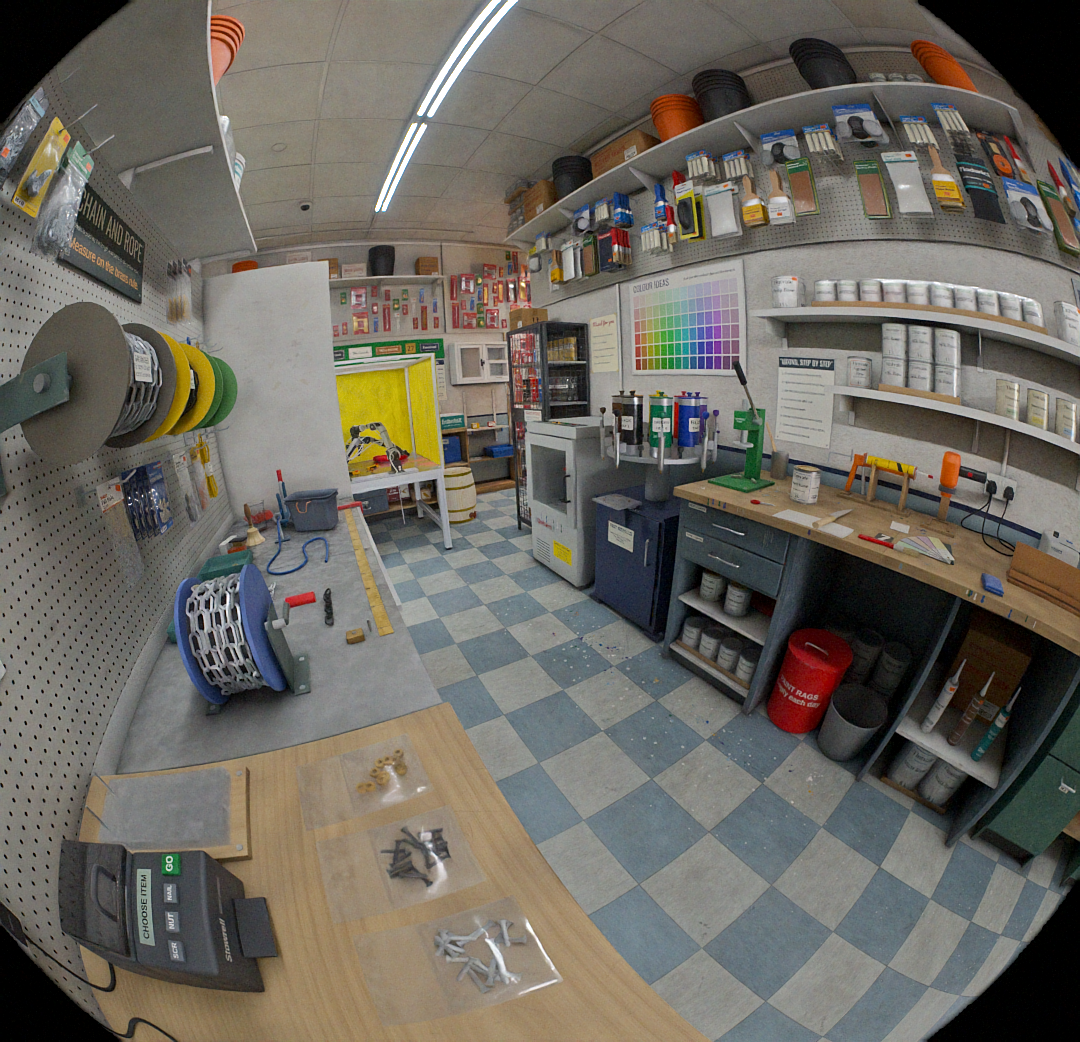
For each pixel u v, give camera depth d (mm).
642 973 534
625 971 174
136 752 382
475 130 1806
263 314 1410
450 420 4180
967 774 568
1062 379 354
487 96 1423
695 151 1334
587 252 2242
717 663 1585
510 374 3159
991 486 713
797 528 1079
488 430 5002
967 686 734
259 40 450
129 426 438
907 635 1169
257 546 1274
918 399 889
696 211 1486
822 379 1395
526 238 2845
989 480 778
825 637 1281
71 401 283
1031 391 479
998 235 369
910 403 922
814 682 1155
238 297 1322
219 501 1417
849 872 619
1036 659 524
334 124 1427
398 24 675
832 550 1368
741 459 1919
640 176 1655
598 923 714
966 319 615
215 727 484
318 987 137
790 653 1267
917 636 1123
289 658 635
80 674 341
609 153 1643
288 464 1681
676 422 1994
